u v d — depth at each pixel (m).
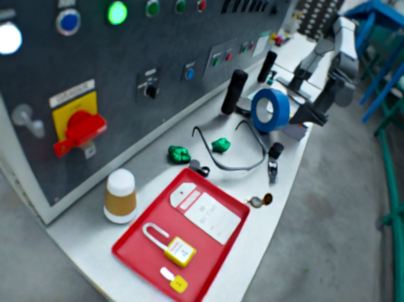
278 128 0.676
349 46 0.586
